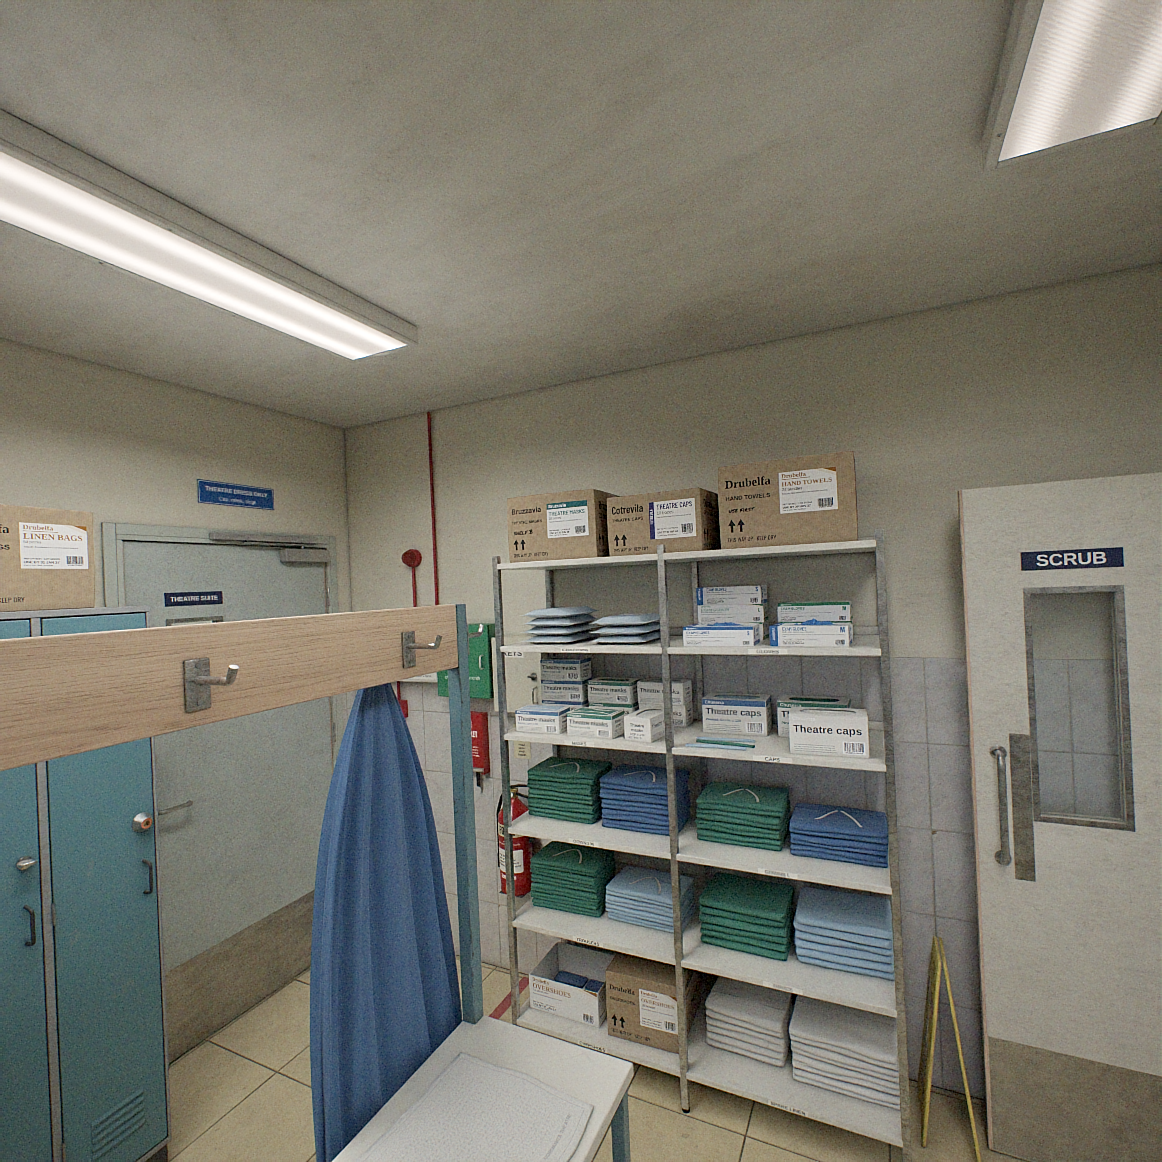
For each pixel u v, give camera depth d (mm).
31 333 1995
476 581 2956
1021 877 1848
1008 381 2022
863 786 2229
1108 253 1782
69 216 1302
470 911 1167
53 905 1712
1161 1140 1713
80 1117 1752
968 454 2074
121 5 913
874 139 1270
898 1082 1903
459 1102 984
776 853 2053
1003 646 1860
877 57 1066
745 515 2017
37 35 955
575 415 2713
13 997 1631
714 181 1383
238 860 2684
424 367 2459
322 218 1455
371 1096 985
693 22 984
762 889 2219
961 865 2099
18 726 573
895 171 1375
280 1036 2528
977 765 1894
